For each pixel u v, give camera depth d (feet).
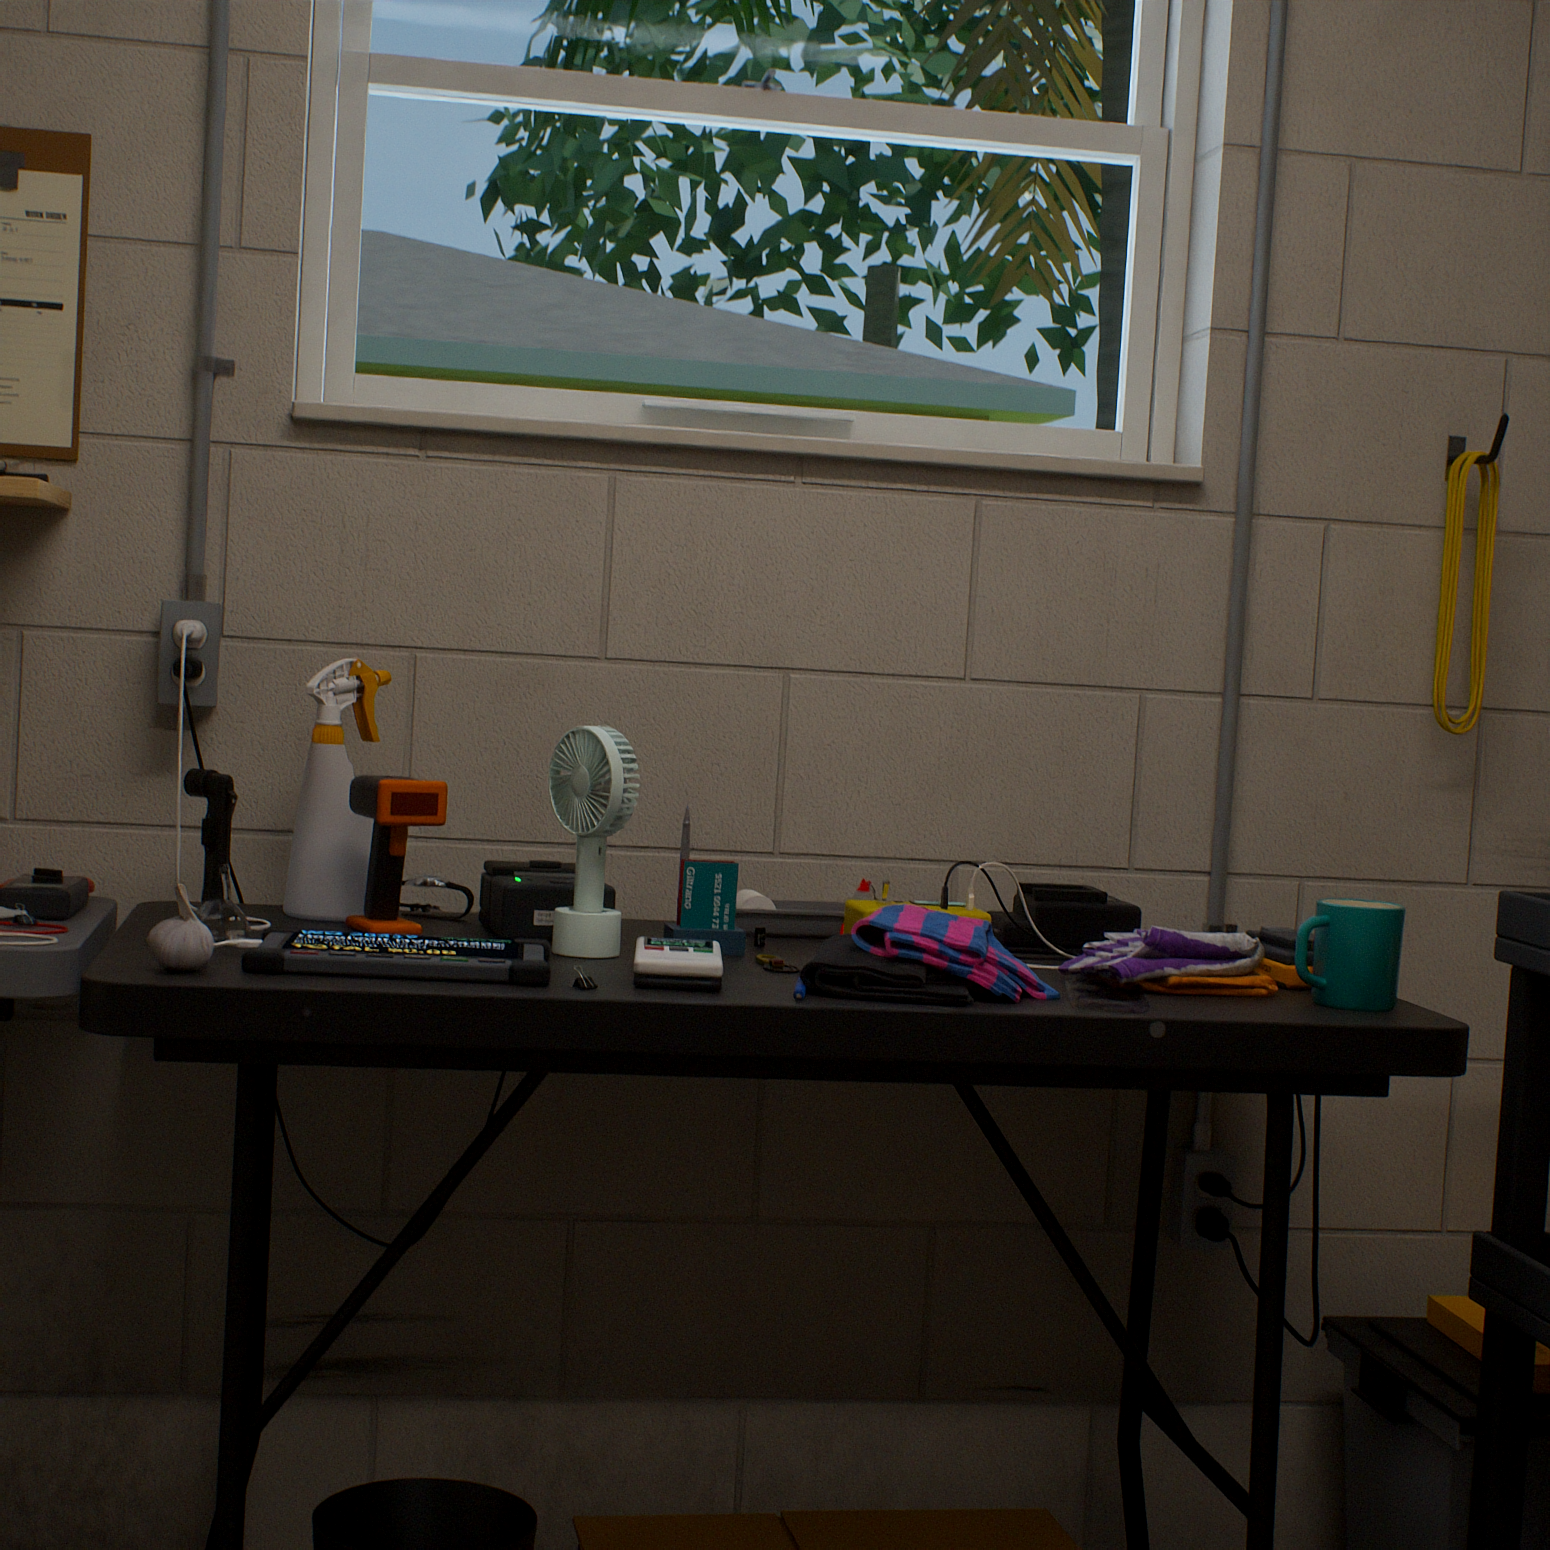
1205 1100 9.212
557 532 8.757
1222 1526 9.408
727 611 8.873
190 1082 8.677
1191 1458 8.145
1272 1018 7.236
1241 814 9.234
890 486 8.938
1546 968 7.574
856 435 9.253
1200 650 9.166
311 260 8.862
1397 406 9.226
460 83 8.935
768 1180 9.035
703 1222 9.006
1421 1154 9.439
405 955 7.026
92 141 8.417
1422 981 9.393
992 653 9.040
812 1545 8.285
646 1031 6.870
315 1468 8.838
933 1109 9.117
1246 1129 9.319
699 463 8.821
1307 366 9.160
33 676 8.501
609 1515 9.022
